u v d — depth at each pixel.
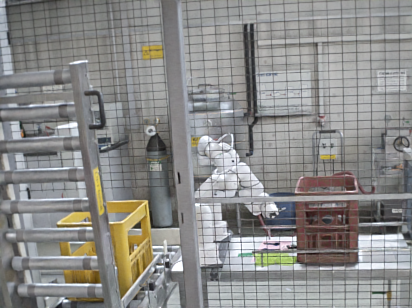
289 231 5.674
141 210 2.656
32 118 1.907
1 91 2.212
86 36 5.892
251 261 2.912
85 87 1.854
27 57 6.029
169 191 6.042
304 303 3.968
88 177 1.898
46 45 5.969
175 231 3.294
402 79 5.607
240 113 5.383
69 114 1.883
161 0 2.026
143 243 2.657
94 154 1.926
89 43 5.908
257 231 5.737
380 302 3.902
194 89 5.382
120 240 2.391
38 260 2.088
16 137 2.732
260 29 5.659
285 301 4.021
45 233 2.043
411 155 2.869
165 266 2.742
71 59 5.976
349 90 5.706
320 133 5.593
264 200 2.196
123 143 5.953
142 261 2.641
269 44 5.639
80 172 1.947
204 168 5.314
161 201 5.982
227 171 2.932
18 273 2.162
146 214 2.724
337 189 5.985
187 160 2.168
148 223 2.737
